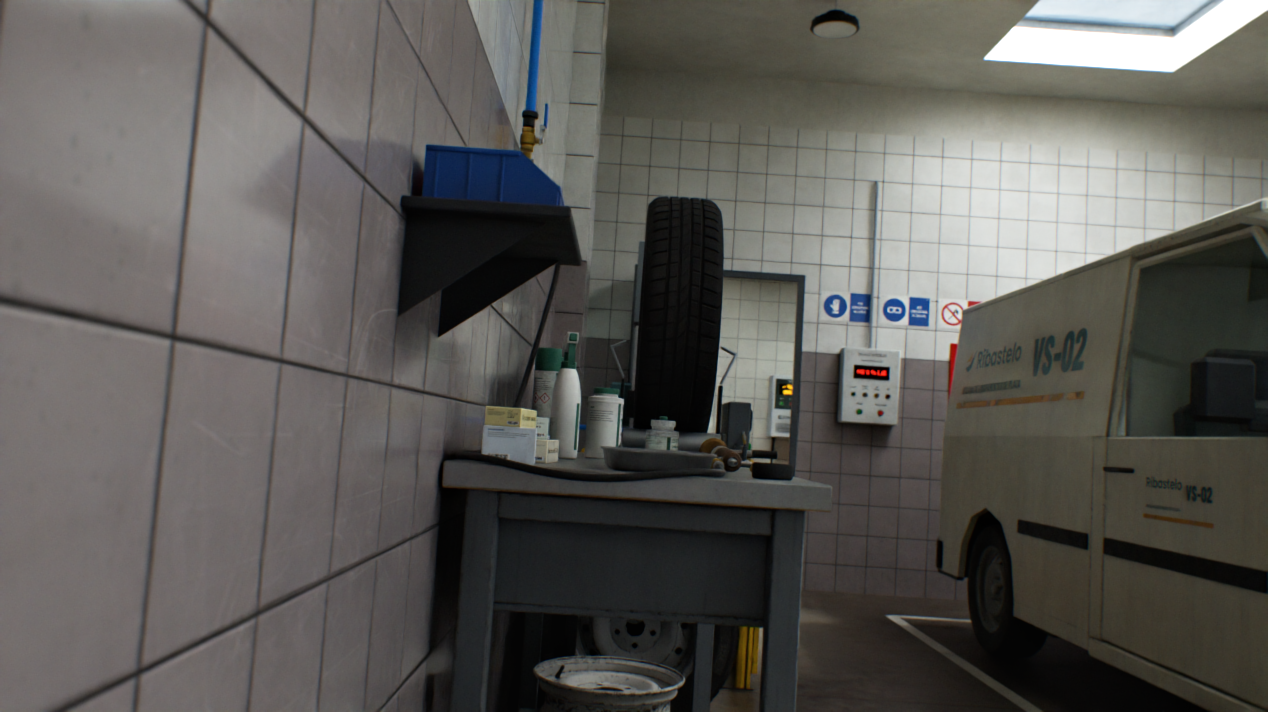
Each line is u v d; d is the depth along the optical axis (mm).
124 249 559
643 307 2371
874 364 6812
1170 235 3610
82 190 513
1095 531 3855
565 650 2975
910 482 6859
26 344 473
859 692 4009
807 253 6982
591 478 1532
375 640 1227
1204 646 3103
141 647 611
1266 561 2836
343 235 979
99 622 559
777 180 7023
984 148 7057
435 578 1618
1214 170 7061
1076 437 4068
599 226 6983
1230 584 2980
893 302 6957
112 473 562
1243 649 2912
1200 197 7044
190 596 677
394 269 1199
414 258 1239
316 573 963
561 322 3829
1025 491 4540
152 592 621
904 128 7063
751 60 6774
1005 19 5889
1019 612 4518
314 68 860
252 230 745
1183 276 3940
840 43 6394
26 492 481
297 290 854
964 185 7034
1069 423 4154
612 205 6996
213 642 722
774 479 1679
